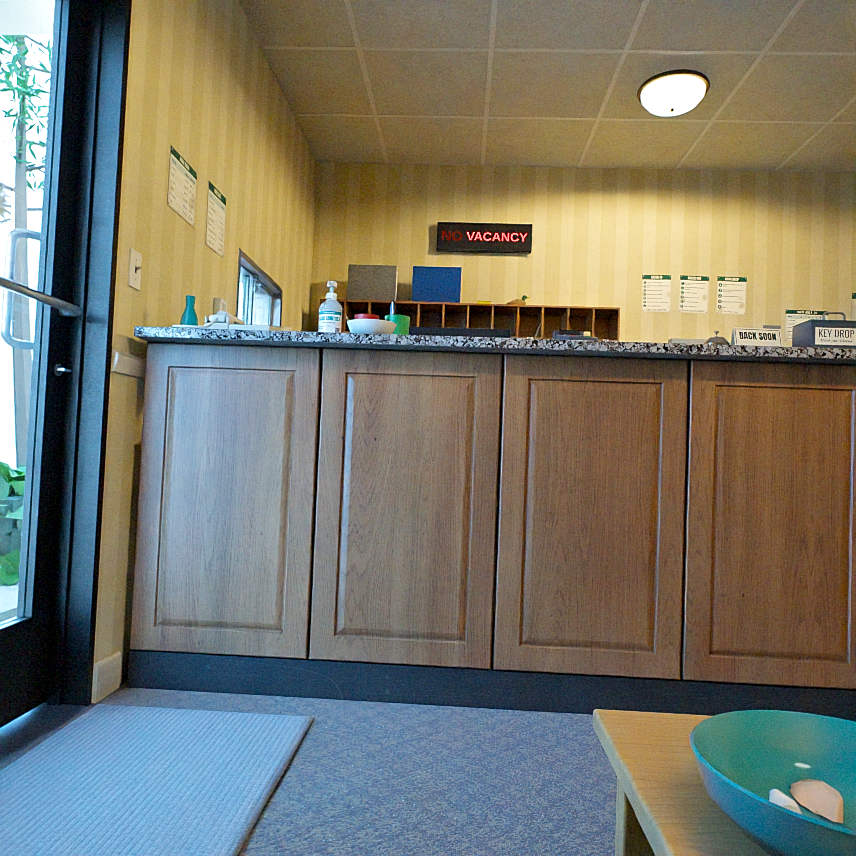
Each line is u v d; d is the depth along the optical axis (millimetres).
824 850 460
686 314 4184
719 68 3142
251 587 1980
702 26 2846
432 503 1965
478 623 1944
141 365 2043
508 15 2826
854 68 3099
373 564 1966
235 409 2003
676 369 1945
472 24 2894
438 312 4252
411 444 1974
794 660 1901
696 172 4215
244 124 2932
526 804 1412
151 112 2080
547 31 2921
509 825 1328
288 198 3690
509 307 4033
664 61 3105
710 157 4048
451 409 1973
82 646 1842
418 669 1956
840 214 4163
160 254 2178
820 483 1914
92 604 1849
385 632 1959
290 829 1283
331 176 4326
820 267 4156
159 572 2001
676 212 4212
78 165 1887
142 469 2009
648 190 4225
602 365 1956
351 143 4054
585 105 3514
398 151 4136
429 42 3032
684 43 2966
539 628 1936
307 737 1698
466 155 4152
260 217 3207
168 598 1991
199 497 1998
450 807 1387
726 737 643
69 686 1839
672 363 1946
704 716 796
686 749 701
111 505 1930
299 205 3935
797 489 1917
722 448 1932
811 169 4155
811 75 3167
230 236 2813
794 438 1922
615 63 3134
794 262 4165
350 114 3701
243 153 2934
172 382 2019
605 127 3737
